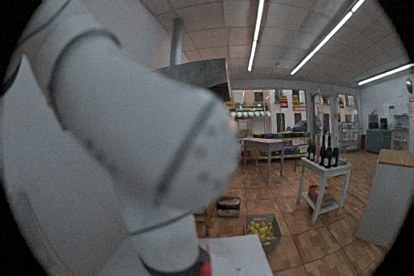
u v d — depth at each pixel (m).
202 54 2.726
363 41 0.911
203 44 2.313
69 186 0.491
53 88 0.064
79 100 0.078
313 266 0.518
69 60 0.065
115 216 0.835
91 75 0.081
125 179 0.094
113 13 0.692
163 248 0.139
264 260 0.258
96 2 0.448
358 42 1.042
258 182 2.661
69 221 0.400
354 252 0.348
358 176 1.665
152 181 0.078
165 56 1.825
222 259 0.226
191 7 1.293
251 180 2.814
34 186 0.219
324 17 0.990
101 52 0.087
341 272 0.258
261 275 0.206
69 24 0.050
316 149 1.310
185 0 1.144
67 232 0.344
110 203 0.822
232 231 1.303
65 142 0.508
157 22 1.461
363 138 3.239
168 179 0.076
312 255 0.647
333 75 3.002
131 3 0.857
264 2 1.121
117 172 0.094
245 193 2.246
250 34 1.944
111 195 0.854
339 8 0.635
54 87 0.064
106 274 0.150
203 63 1.111
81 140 0.090
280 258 0.769
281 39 1.950
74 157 0.571
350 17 0.643
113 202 0.857
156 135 0.078
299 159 3.955
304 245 0.818
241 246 0.337
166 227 0.155
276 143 2.731
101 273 0.143
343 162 1.018
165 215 0.170
